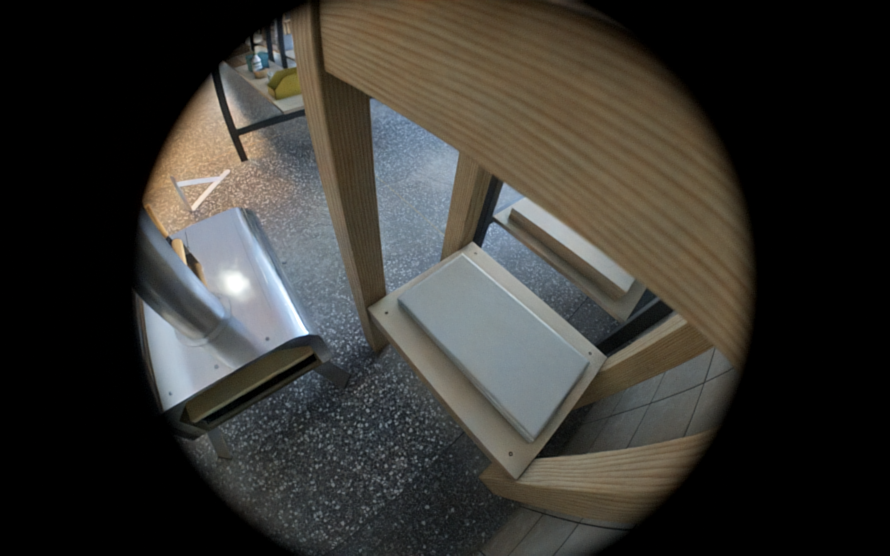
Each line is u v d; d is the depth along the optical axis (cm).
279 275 63.3
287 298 59.4
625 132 9.9
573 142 11.7
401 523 61.0
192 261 59.8
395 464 68.9
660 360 44.7
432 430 75.0
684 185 9.2
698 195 9.0
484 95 13.7
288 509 58.7
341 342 86.4
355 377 80.7
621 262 12.9
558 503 34.7
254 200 118.5
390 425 74.4
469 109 14.9
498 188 78.3
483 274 68.6
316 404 74.8
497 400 51.3
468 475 69.4
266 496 59.4
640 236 11.5
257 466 63.1
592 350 62.1
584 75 9.8
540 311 66.7
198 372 46.1
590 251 79.3
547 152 12.9
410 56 15.7
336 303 94.1
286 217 114.6
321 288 96.8
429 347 57.9
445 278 66.4
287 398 74.5
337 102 27.3
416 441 72.9
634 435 50.2
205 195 116.7
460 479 68.6
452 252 78.1
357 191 37.8
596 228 13.0
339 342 86.3
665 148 9.1
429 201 131.7
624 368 52.1
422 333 59.5
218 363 47.8
